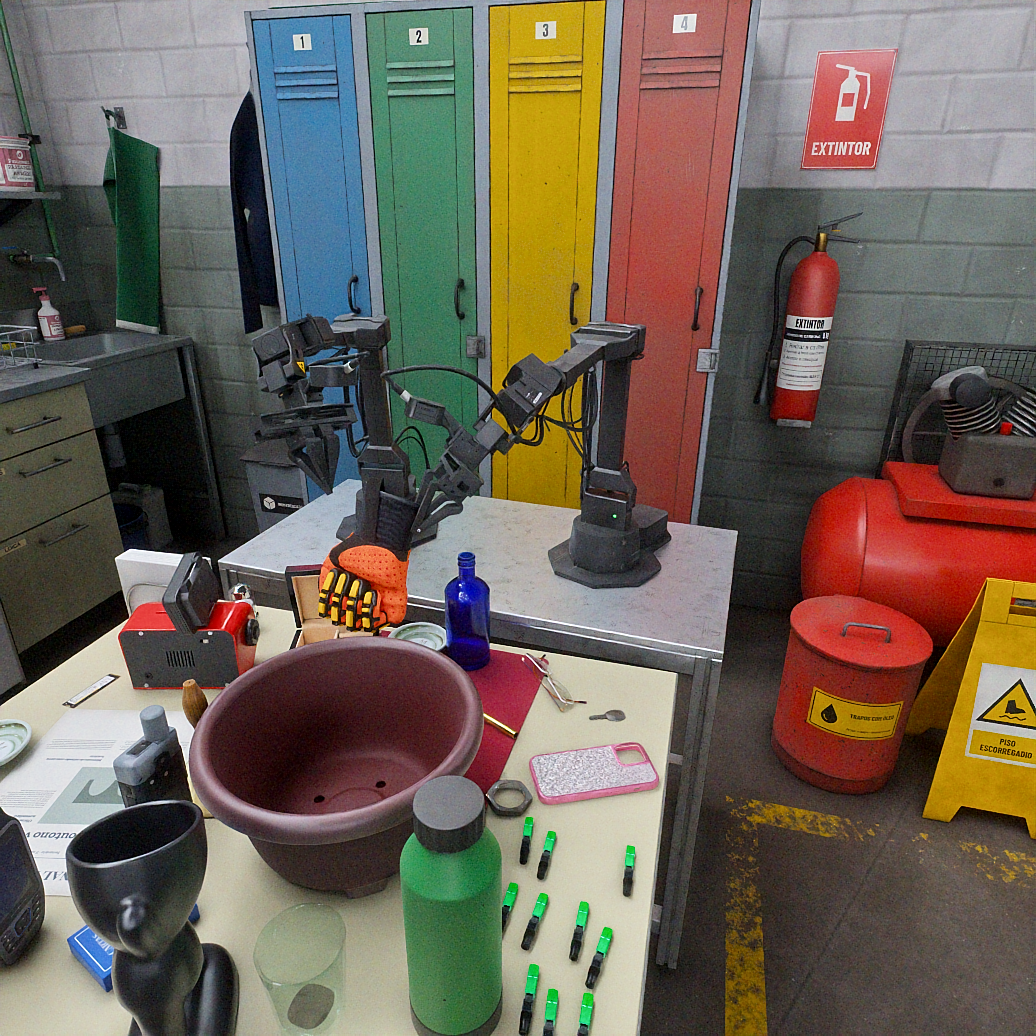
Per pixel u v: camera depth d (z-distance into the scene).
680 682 2.283
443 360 2.091
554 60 1.716
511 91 1.765
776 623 2.615
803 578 2.256
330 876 0.690
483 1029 0.596
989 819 1.780
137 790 0.713
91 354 2.875
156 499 3.063
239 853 0.776
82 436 2.345
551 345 1.991
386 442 1.404
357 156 1.928
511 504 1.636
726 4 1.590
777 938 1.483
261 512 2.681
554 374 0.995
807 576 2.201
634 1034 0.610
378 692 0.882
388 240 1.995
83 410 2.337
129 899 0.498
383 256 2.017
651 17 1.635
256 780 0.804
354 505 1.621
